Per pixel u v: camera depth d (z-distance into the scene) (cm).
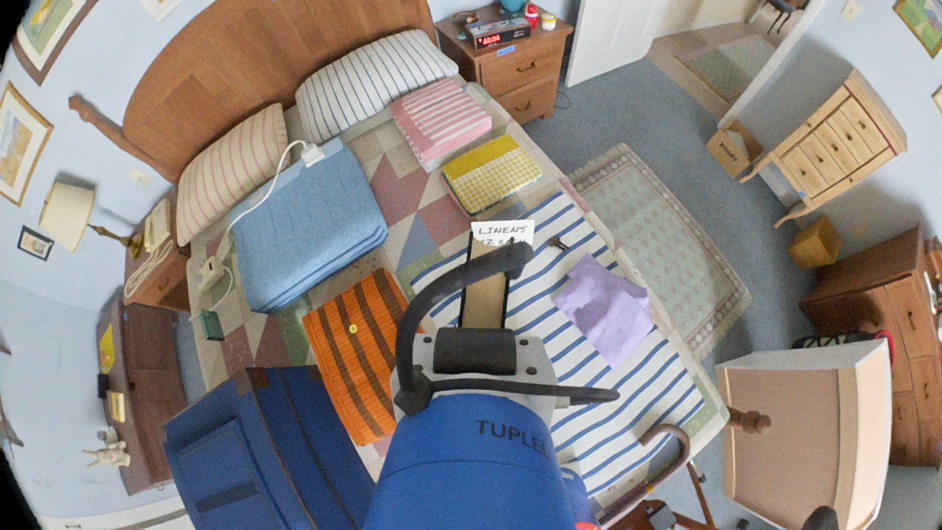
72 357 59.1
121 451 59.0
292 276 62.7
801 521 45.5
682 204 145.0
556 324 66.9
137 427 70.7
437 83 85.2
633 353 63.5
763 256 132.3
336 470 47.5
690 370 61.1
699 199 145.7
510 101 135.1
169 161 80.0
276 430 40.2
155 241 80.4
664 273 132.1
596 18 130.5
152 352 103.4
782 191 138.8
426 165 81.6
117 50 36.1
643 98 172.8
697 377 60.4
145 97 54.6
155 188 86.8
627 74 181.6
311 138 82.3
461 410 10.0
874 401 39.5
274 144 81.2
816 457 50.7
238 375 41.4
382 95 84.4
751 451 84.0
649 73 182.4
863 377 43.3
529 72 123.1
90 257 72.1
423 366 15.0
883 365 42.3
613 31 145.9
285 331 68.9
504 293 22.1
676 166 153.4
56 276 53.5
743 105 135.6
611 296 63.9
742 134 145.3
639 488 52.6
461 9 114.6
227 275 75.4
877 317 68.4
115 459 52.5
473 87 94.2
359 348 58.7
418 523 5.6
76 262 64.5
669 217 141.8
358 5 83.8
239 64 74.0
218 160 75.8
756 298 124.9
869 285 72.1
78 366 61.7
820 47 71.2
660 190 147.4
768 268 129.8
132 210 82.6
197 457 34.5
